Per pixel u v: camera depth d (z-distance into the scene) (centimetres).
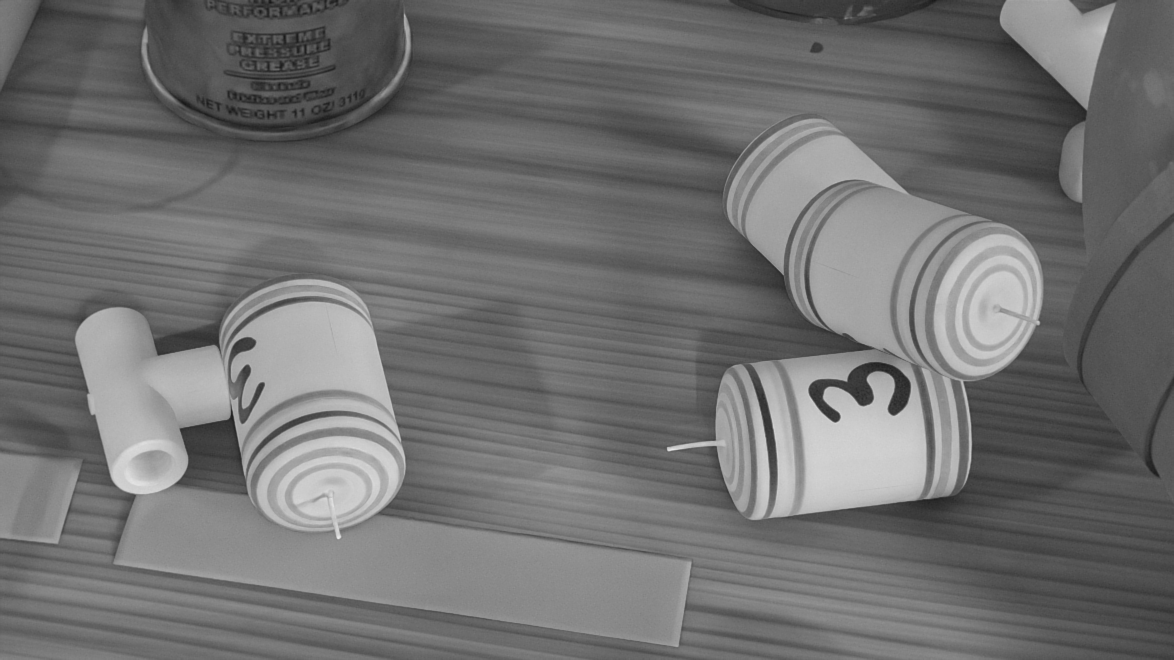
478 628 84.5
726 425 86.3
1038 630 85.4
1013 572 87.0
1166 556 87.7
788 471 84.9
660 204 98.3
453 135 100.4
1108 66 37.3
